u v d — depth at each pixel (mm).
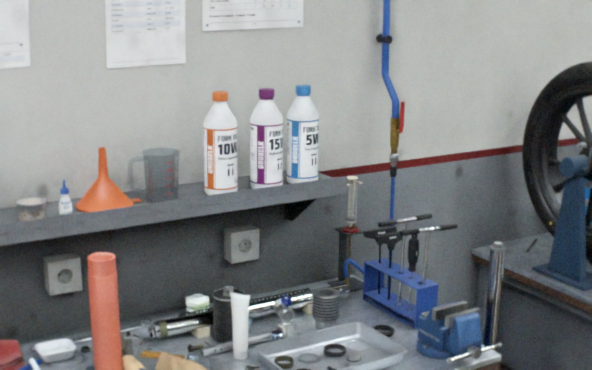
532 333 2812
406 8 2537
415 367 2045
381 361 2019
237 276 2451
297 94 2276
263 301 2296
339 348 2133
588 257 2590
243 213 2415
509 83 2809
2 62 1989
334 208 2566
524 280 2680
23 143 2061
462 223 2839
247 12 2281
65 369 2006
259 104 2208
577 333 2635
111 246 2238
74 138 2125
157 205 2058
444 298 2874
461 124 2742
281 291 2508
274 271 2510
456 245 2847
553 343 2731
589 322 2587
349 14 2443
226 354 2107
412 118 2638
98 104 2136
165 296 2350
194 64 2242
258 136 2203
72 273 2151
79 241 2191
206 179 2185
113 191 2067
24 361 2036
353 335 2210
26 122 2054
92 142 2151
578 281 2552
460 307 2096
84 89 2109
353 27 2460
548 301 2733
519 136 2885
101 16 2089
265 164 2216
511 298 2883
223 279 2430
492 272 2315
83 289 2225
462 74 2699
